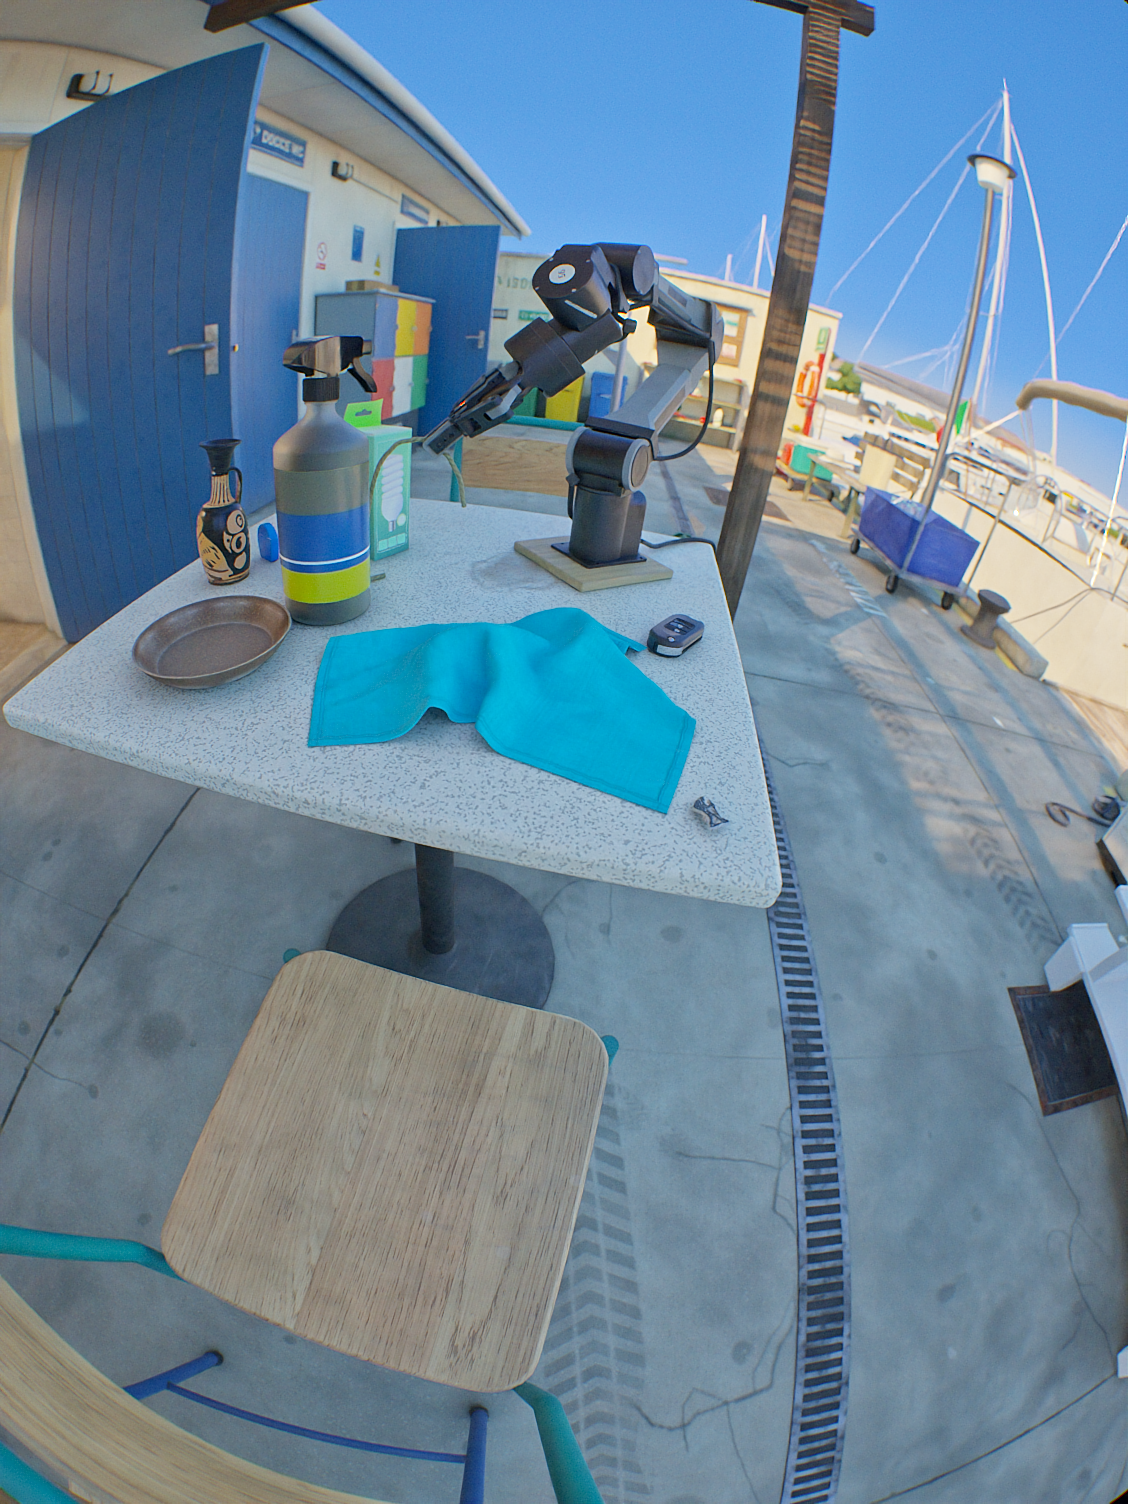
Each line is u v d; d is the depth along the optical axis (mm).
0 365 1139
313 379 398
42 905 965
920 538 2848
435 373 4295
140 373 1221
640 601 634
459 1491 307
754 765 426
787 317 1142
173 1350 399
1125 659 3103
